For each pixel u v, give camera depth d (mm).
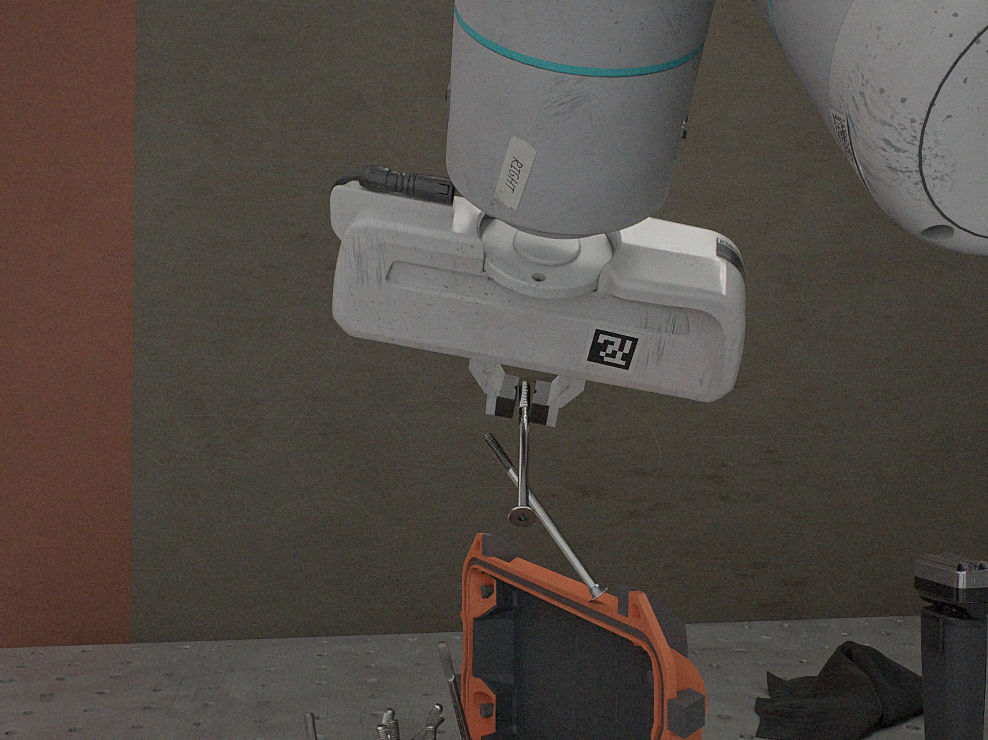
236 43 1227
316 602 1237
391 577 1253
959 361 1384
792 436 1342
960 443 1383
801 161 1348
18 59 1185
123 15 1205
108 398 1199
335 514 1242
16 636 1180
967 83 227
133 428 1203
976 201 250
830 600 1349
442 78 1268
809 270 1348
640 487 1307
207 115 1220
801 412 1345
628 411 1305
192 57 1218
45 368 1187
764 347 1337
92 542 1194
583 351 473
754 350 1334
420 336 485
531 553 1282
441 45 1268
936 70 225
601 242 463
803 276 1347
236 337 1224
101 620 1195
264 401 1229
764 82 1340
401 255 454
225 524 1220
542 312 463
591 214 388
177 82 1215
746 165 1335
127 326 1203
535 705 623
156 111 1211
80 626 1191
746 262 1333
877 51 234
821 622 1222
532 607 629
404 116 1260
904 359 1370
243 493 1224
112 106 1202
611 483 1300
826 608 1348
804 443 1345
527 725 634
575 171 374
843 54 251
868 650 925
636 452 1306
